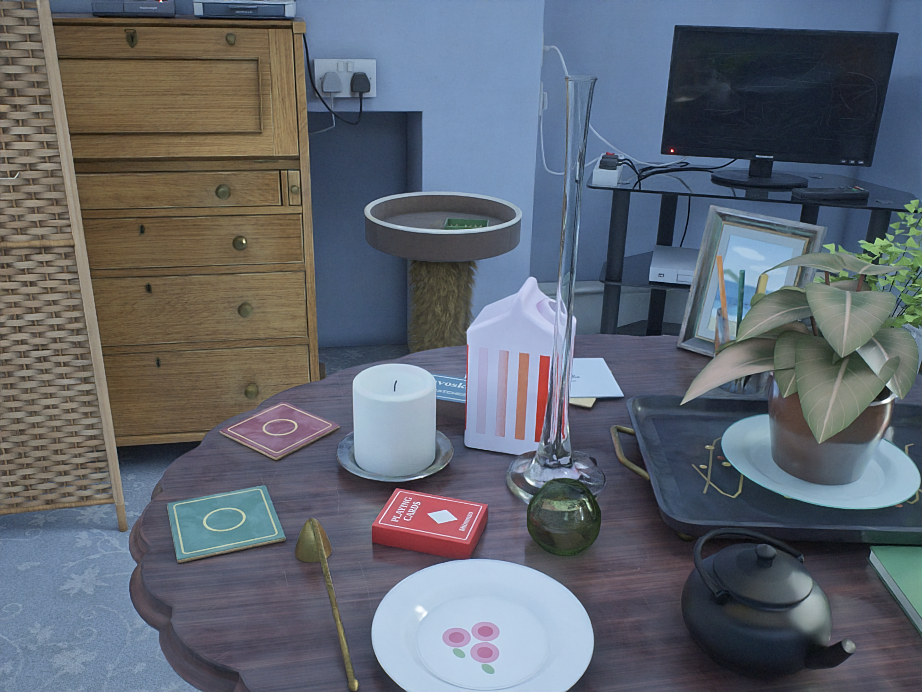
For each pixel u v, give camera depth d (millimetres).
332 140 2550
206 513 824
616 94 2651
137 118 1779
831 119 2300
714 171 2531
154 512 832
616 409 1054
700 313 1214
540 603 707
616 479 907
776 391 856
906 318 955
